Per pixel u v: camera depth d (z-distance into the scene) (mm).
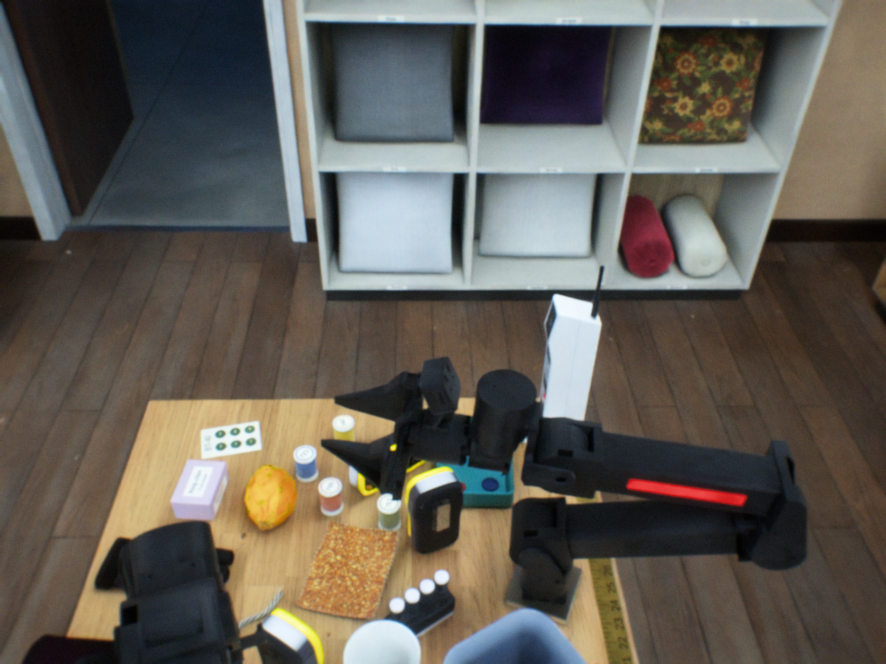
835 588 2126
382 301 2993
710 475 874
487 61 2752
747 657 1976
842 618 2062
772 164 2669
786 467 886
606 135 2802
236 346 2785
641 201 3078
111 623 1026
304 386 2645
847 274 3188
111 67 3733
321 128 2703
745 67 2602
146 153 3787
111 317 2886
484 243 3012
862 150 3116
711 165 2656
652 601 2083
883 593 2120
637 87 2508
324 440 889
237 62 4603
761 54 2620
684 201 3089
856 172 3174
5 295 2966
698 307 3009
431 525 1070
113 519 1144
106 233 3283
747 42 2584
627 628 1036
